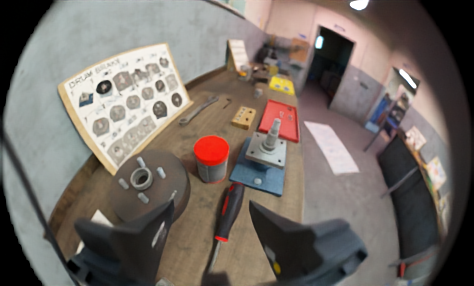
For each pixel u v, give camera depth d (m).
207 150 0.278
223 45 0.895
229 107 0.605
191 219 0.261
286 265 0.059
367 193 1.352
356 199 1.286
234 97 0.689
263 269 0.200
